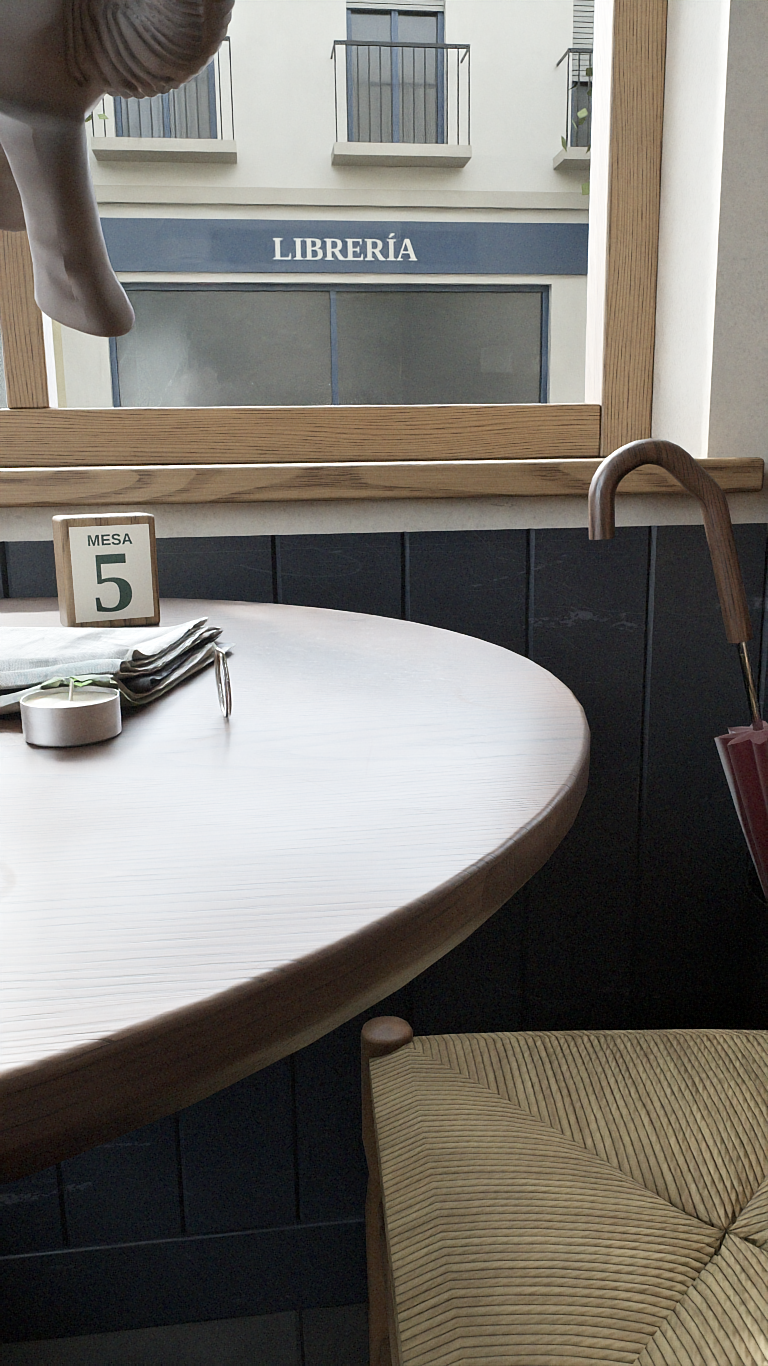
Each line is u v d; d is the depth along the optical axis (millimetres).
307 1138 1030
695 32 939
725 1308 515
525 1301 511
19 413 994
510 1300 511
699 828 1015
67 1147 202
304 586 916
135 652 462
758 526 958
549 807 326
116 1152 1006
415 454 1050
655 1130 647
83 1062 196
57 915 253
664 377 1040
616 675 971
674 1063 705
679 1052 717
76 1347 1024
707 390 945
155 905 258
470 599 938
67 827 313
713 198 917
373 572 921
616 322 1049
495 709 447
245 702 467
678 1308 523
